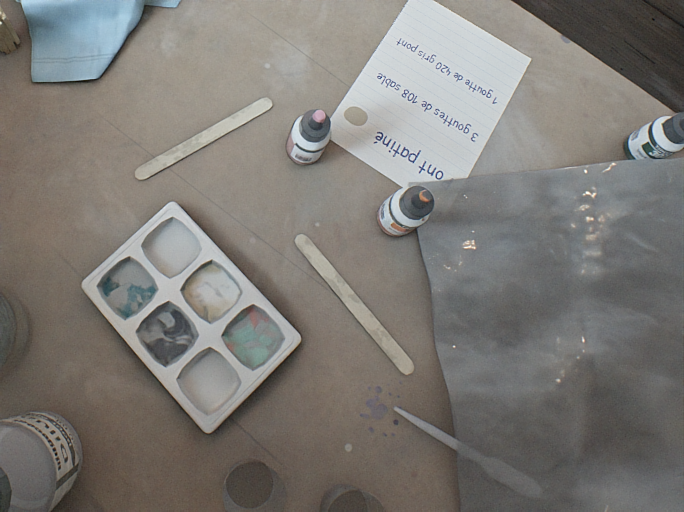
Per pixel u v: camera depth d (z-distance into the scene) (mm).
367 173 489
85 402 428
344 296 451
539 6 1434
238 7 549
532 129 499
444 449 410
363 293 454
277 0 551
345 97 514
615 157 488
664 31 1403
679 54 1379
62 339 445
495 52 527
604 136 495
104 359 439
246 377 421
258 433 418
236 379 427
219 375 430
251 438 417
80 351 442
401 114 507
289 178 489
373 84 518
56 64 528
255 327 442
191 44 536
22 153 501
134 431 420
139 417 424
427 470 405
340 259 464
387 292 453
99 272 451
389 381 429
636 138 473
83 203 484
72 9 523
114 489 406
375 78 520
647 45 1389
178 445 416
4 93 522
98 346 443
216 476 408
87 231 476
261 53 531
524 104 508
